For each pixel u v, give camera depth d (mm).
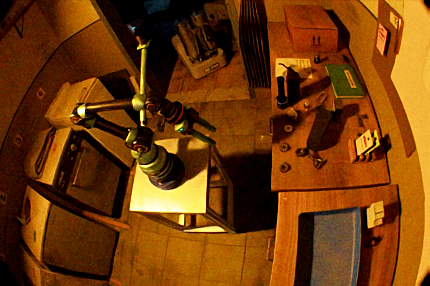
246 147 1806
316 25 878
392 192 505
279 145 785
